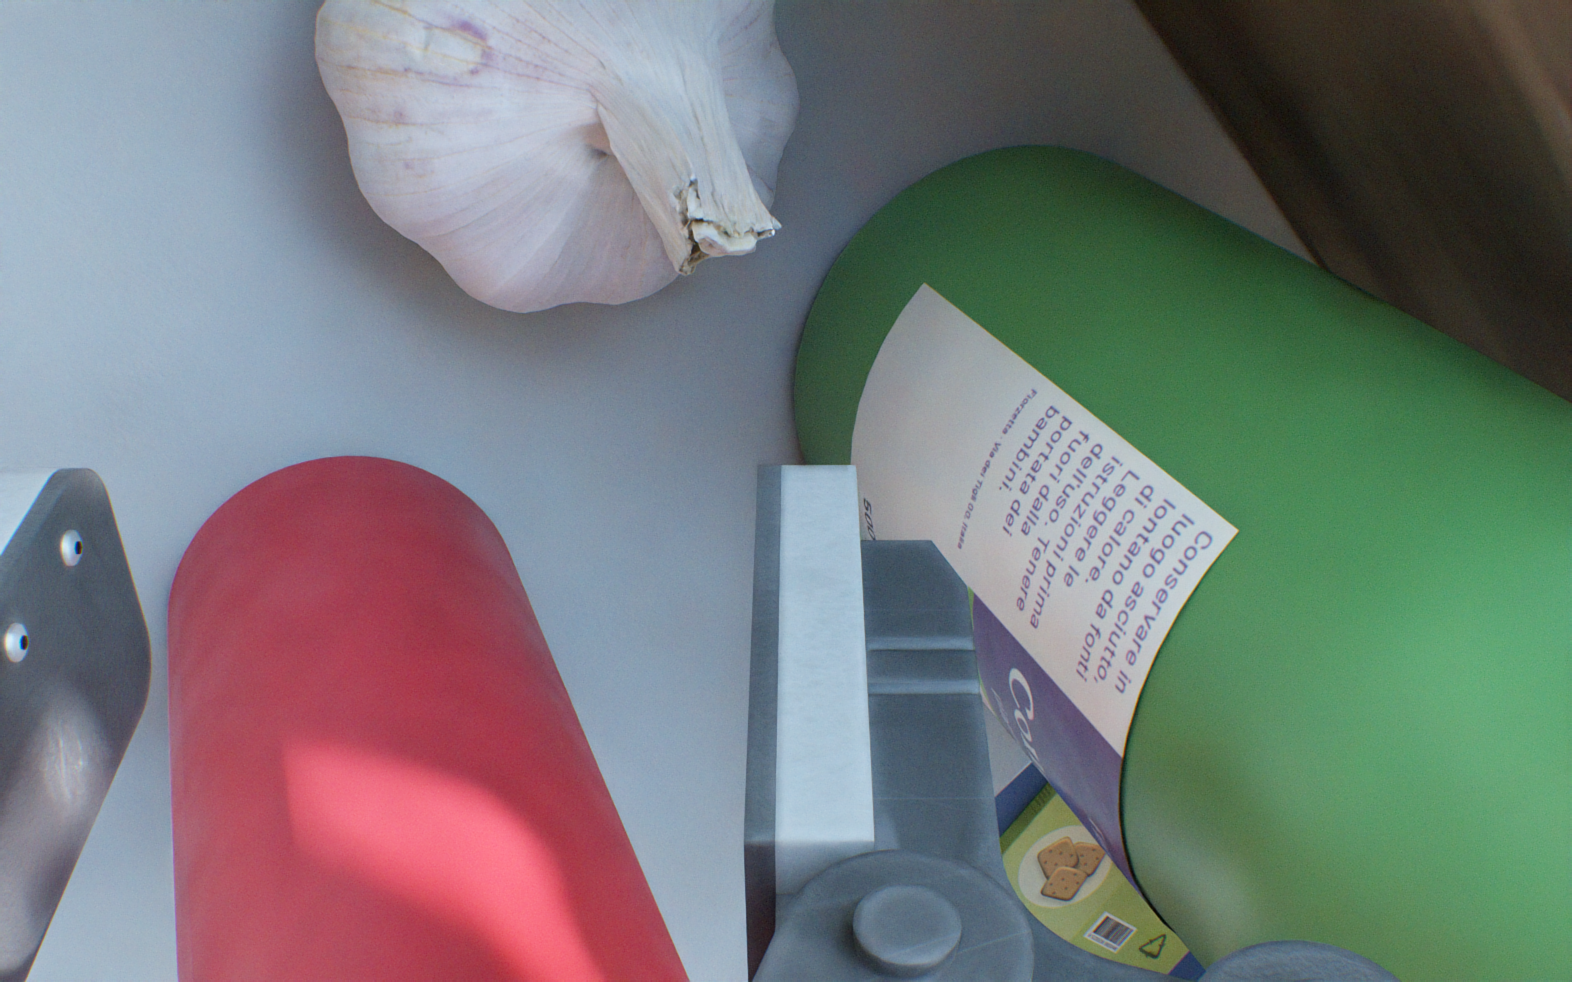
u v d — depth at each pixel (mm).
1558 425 150
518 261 188
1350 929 135
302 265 220
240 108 208
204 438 226
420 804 160
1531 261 196
